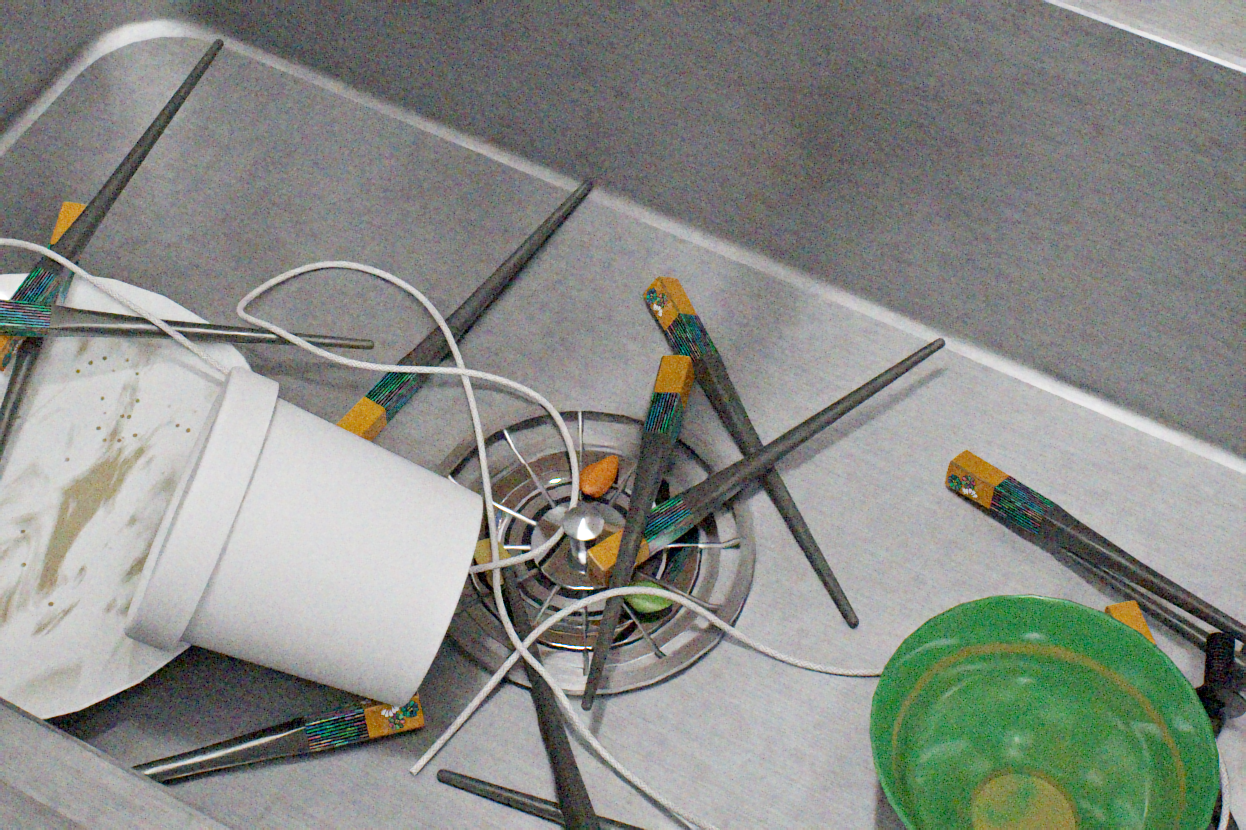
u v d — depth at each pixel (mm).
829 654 976
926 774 918
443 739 952
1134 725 919
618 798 938
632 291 1096
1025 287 1035
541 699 946
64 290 1064
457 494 934
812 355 1071
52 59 1178
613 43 1072
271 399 918
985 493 1010
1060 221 1004
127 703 968
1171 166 958
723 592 995
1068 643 927
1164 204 971
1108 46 939
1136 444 1038
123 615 980
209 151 1155
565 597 994
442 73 1140
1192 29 925
